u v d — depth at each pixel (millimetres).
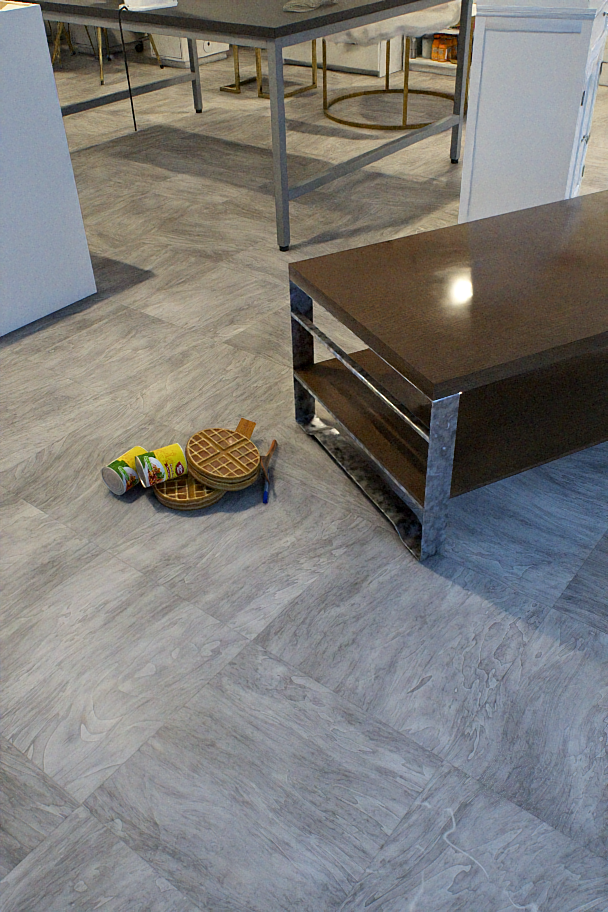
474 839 1233
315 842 1237
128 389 2295
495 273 1796
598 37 2628
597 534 1762
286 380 2308
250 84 5197
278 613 1608
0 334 2567
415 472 1692
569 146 2557
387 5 2972
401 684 1464
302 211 3368
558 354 1546
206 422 2151
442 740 1370
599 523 1789
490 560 1708
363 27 3960
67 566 1733
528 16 2399
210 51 5699
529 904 1156
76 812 1287
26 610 1635
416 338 1573
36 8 2280
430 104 4669
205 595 1653
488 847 1223
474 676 1473
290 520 1829
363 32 3962
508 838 1233
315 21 2707
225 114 4631
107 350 2479
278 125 2764
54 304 2688
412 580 1669
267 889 1183
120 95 4206
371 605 1618
